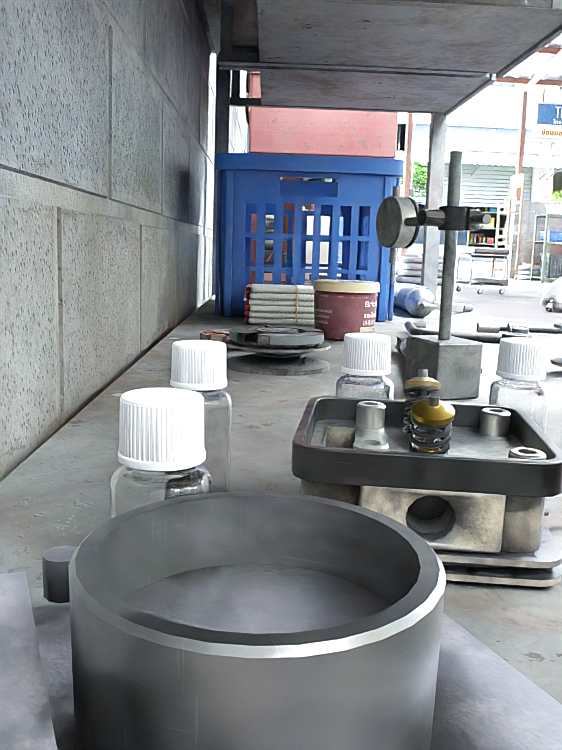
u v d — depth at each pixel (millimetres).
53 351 603
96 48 706
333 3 1099
